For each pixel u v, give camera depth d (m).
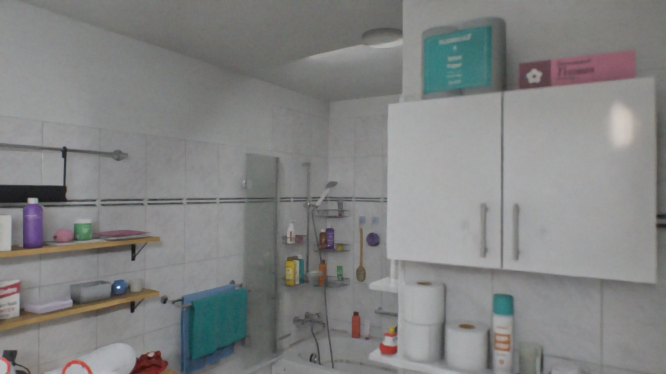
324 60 2.641
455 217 1.102
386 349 1.401
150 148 2.364
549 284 1.144
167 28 2.141
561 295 1.130
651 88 0.902
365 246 3.653
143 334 2.329
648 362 1.035
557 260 0.985
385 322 3.550
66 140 1.999
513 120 1.036
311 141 3.639
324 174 3.801
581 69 0.999
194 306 2.389
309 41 2.309
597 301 1.089
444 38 1.164
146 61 2.352
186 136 2.574
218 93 2.784
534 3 1.181
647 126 0.904
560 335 1.130
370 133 3.646
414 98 1.341
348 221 3.739
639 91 0.912
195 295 2.504
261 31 2.171
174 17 2.005
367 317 3.633
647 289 1.038
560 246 0.982
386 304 3.549
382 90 3.406
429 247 1.135
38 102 1.908
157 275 2.400
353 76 3.001
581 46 1.123
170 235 2.471
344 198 3.762
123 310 2.233
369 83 3.190
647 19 1.053
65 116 2.003
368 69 2.827
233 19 2.022
